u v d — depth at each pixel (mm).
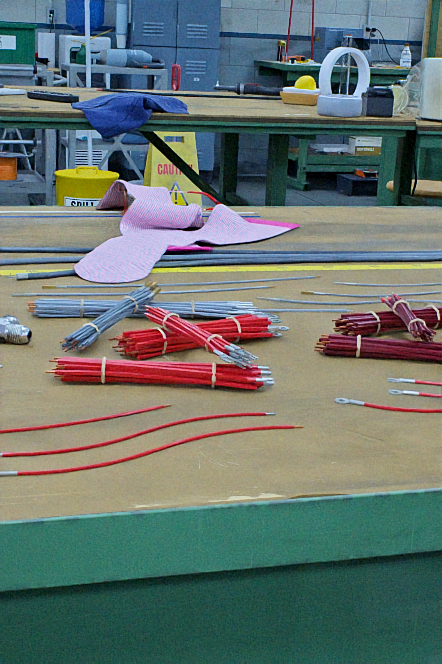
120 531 550
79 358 751
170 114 2907
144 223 1268
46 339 837
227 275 1079
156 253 1122
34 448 626
